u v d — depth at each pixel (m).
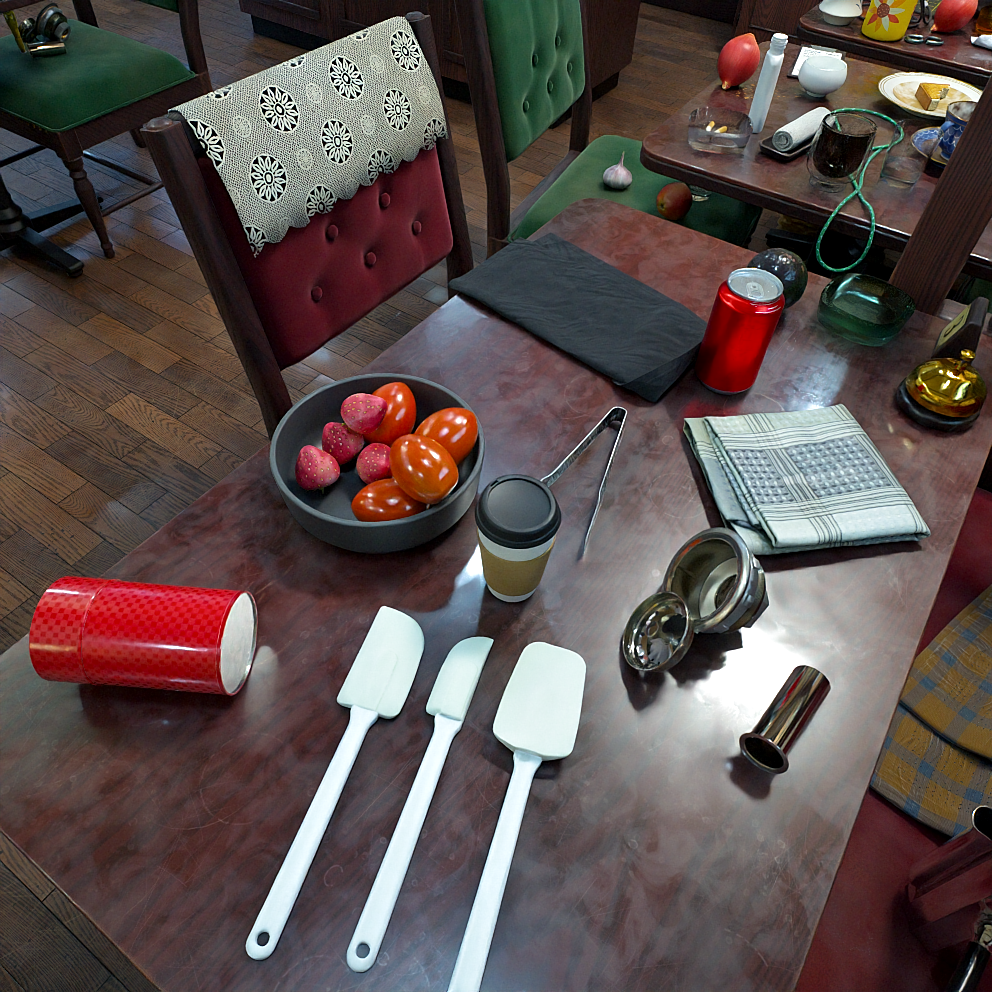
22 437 1.618
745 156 1.181
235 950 0.469
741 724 0.576
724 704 0.586
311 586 0.643
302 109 0.940
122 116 1.899
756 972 0.471
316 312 1.055
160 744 0.551
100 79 1.846
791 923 0.490
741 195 1.141
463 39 1.302
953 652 0.858
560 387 0.817
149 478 1.555
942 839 0.738
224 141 0.872
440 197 1.184
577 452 0.745
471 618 0.628
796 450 0.744
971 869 0.600
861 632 0.632
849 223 1.081
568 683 0.578
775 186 1.122
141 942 0.470
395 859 0.499
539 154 2.529
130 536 1.459
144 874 0.495
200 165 0.881
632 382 0.794
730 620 0.579
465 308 0.903
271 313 1.002
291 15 2.934
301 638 0.611
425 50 1.082
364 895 0.492
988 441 0.786
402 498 0.637
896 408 0.814
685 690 0.593
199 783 0.534
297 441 0.712
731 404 0.809
